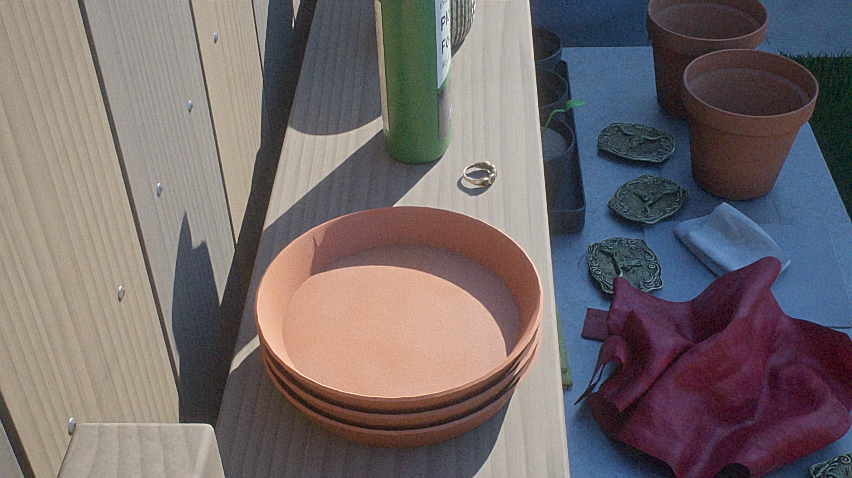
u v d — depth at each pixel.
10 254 0.348
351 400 0.485
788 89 1.292
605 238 1.254
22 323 0.357
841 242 1.234
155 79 0.506
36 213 0.369
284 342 0.533
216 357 0.623
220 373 0.632
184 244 0.555
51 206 0.382
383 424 0.494
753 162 1.248
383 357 0.523
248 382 0.550
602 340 1.127
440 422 0.500
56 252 0.386
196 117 0.580
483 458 0.507
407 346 0.528
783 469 0.991
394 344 0.529
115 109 0.450
